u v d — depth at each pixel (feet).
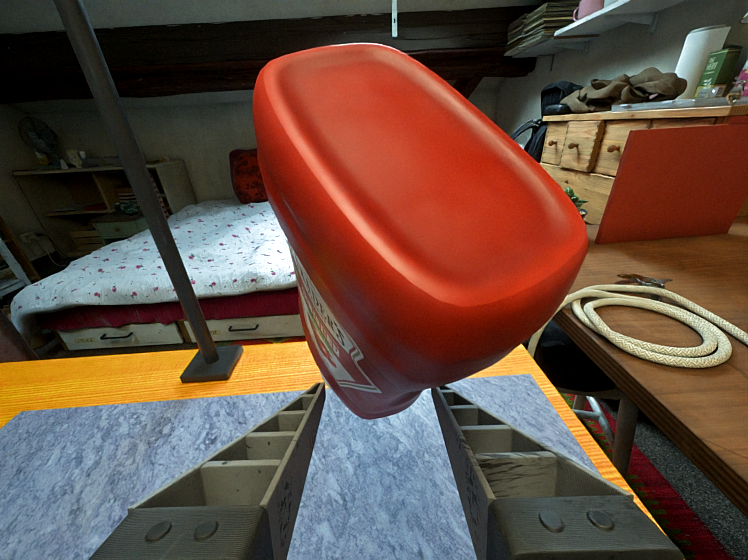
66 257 9.687
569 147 3.870
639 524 0.207
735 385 1.036
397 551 0.727
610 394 2.247
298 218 0.185
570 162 4.025
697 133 1.894
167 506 0.259
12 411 1.173
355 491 0.852
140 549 0.204
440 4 5.999
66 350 5.372
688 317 1.328
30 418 1.136
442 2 5.956
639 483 2.981
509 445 0.334
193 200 10.061
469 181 0.179
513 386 1.156
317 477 0.891
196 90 7.069
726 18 3.375
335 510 0.812
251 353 1.410
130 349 5.306
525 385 1.158
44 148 8.598
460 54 6.684
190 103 8.870
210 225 7.048
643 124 3.018
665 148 1.918
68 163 9.002
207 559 0.196
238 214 8.104
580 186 3.910
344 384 0.418
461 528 0.762
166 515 0.228
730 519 2.695
